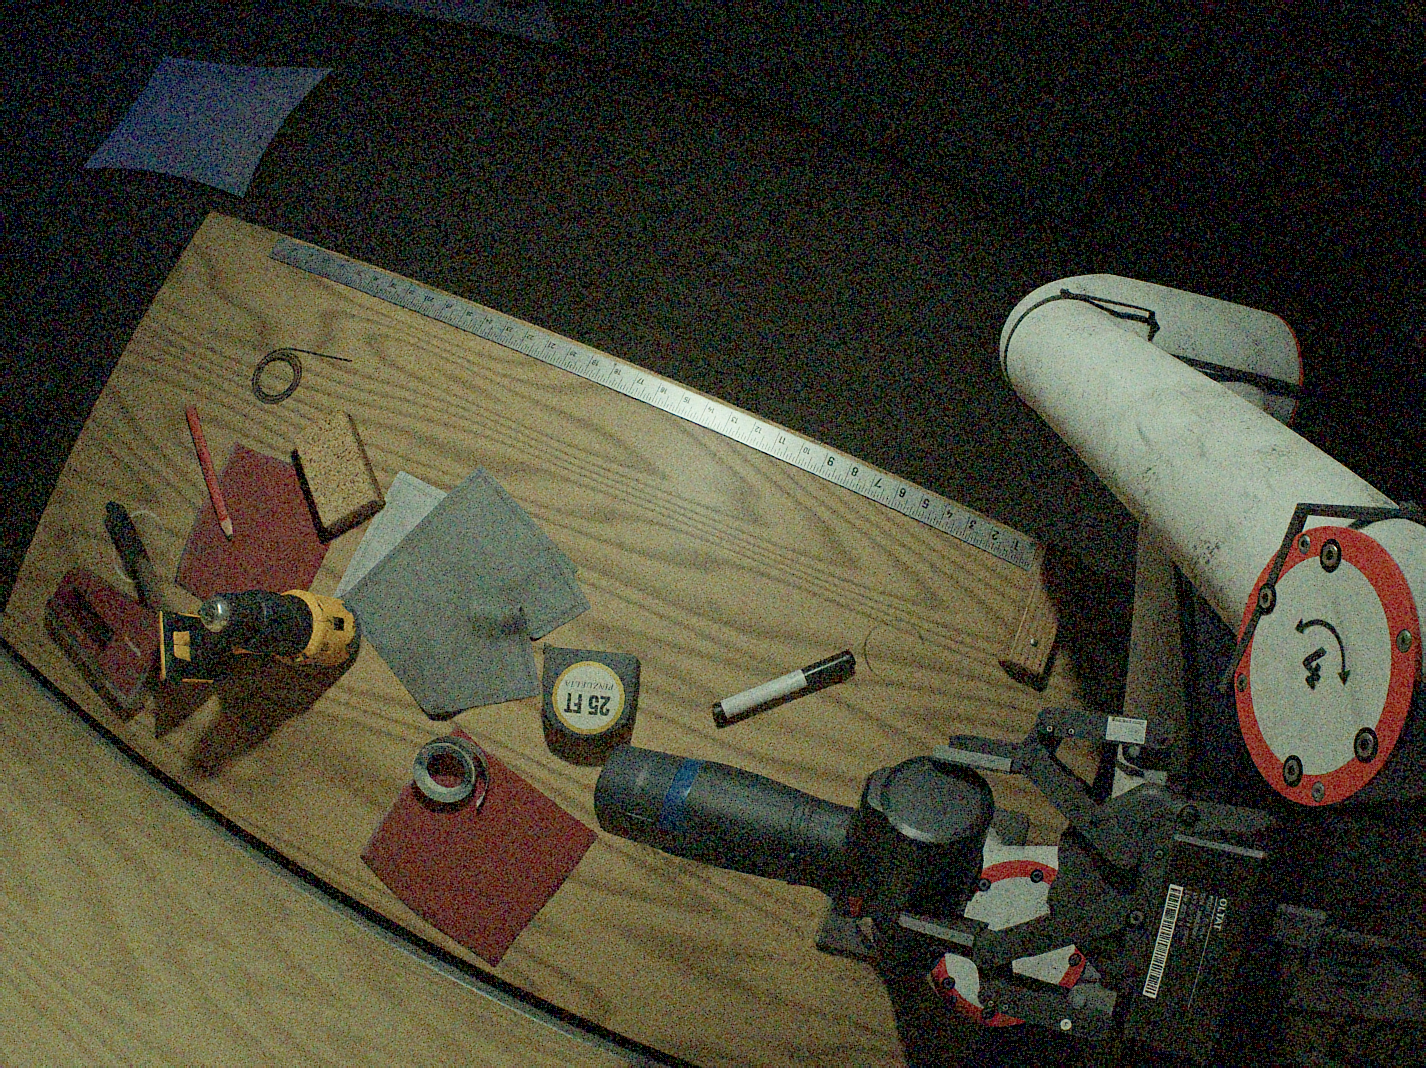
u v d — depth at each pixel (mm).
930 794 325
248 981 466
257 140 1800
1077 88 1299
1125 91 1244
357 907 694
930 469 1689
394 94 1897
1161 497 286
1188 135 1626
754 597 722
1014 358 471
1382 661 151
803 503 740
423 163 1844
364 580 718
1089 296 459
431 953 677
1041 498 1680
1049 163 1530
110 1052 301
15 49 2071
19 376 1730
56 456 1681
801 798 373
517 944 657
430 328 773
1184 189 1870
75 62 2005
